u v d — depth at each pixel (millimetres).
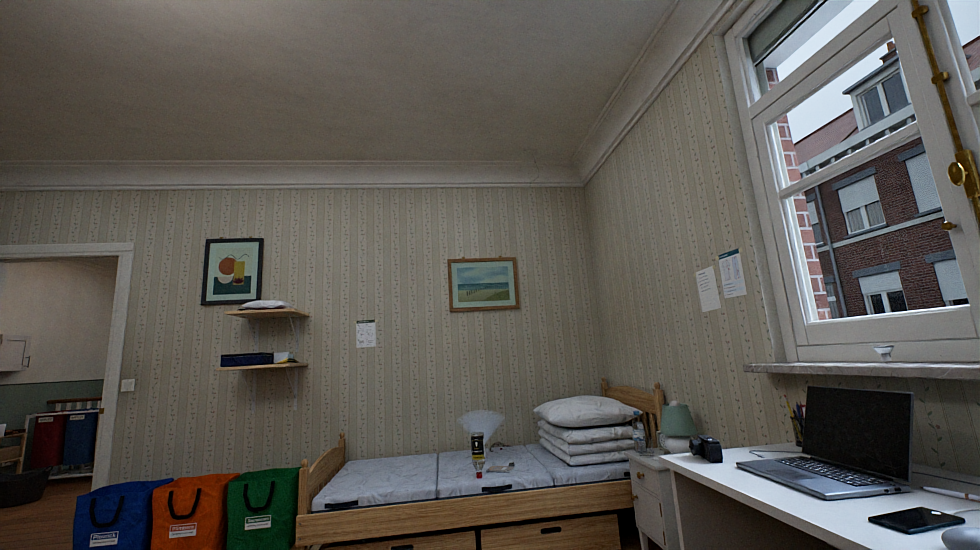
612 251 3248
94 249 3172
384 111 2780
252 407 3101
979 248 1081
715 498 1426
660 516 2030
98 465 2894
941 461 1145
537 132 3162
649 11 2092
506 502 2283
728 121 1924
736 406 1937
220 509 2658
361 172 3504
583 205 3777
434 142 3213
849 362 1426
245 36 2089
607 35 2234
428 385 3293
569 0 1997
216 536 2622
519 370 3406
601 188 3420
